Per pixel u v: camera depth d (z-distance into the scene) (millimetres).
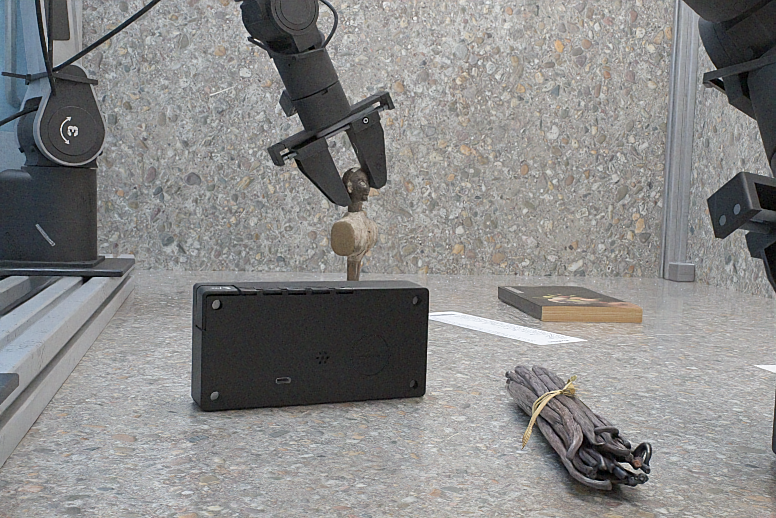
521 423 513
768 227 423
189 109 1281
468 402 559
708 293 1228
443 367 665
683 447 476
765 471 439
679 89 1384
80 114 825
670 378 653
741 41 492
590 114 1392
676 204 1399
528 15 1361
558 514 371
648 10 1396
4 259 833
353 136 1031
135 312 883
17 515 350
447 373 644
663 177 1423
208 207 1297
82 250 850
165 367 632
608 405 564
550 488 403
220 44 1282
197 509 363
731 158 1291
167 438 460
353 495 386
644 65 1402
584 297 991
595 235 1410
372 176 1043
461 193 1365
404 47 1330
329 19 1307
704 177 1361
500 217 1379
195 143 1287
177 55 1272
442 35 1339
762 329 910
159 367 632
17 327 545
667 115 1415
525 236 1389
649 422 525
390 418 515
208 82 1283
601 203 1408
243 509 365
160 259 1291
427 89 1342
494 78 1359
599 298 987
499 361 695
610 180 1407
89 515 353
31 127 831
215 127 1290
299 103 994
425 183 1353
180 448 444
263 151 1305
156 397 545
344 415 518
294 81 981
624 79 1398
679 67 1382
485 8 1348
